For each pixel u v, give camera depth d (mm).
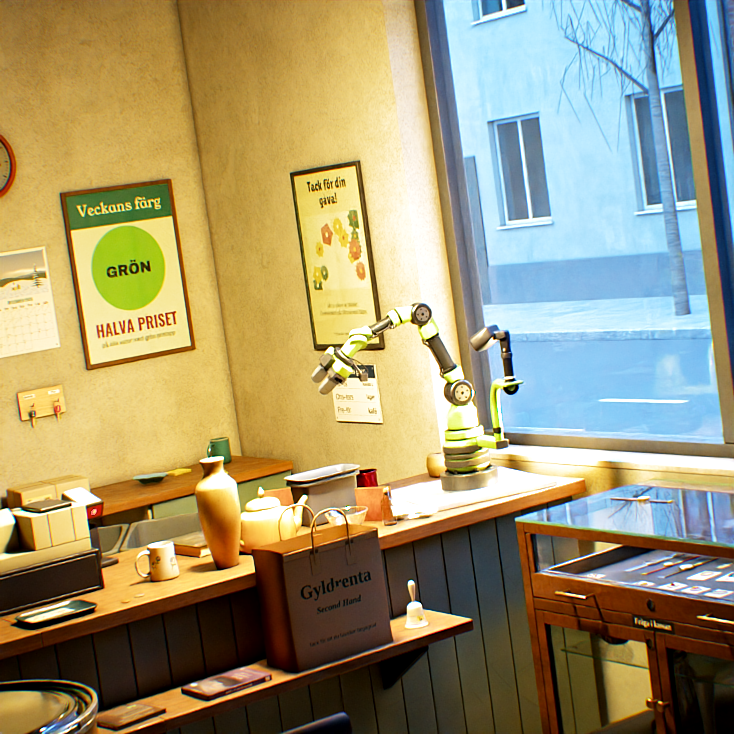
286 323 6504
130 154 6689
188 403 6833
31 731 3413
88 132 6590
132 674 4386
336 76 5951
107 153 6634
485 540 5015
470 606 4985
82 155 6576
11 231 6418
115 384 6657
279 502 4801
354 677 4762
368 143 5857
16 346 6426
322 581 4446
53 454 6515
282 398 6621
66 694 3667
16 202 6429
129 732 4113
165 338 6766
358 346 5097
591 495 5186
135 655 4391
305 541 4598
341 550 4477
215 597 4469
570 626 4499
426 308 5128
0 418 6397
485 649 5016
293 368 6516
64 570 4532
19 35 6433
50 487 6243
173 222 6781
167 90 6777
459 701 4964
